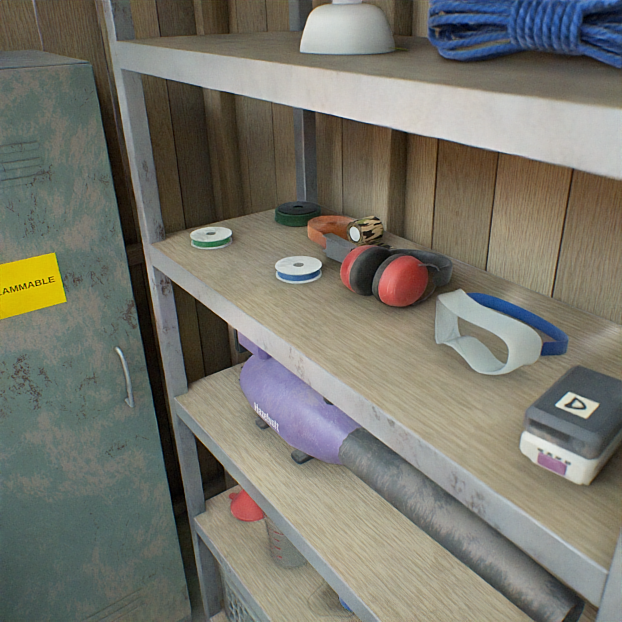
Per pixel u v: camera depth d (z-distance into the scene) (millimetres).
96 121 1132
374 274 954
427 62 654
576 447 564
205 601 1679
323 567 971
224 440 1225
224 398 1352
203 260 1115
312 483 1115
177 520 2161
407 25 1088
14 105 1043
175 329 1297
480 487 606
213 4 1538
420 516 920
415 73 568
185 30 1615
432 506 915
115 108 1580
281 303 957
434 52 760
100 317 1275
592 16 565
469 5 596
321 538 1002
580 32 551
